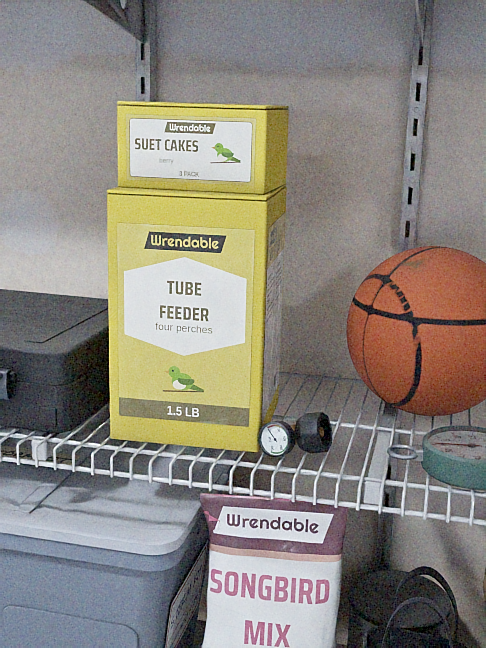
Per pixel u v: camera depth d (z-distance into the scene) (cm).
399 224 133.6
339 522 112.9
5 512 114.3
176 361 105.2
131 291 103.9
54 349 108.5
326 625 113.3
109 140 141.6
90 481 124.6
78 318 123.2
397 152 131.0
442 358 108.5
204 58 134.6
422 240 133.3
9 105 144.3
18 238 149.9
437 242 132.9
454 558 144.9
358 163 132.8
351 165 133.1
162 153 102.0
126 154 103.1
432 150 129.7
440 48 125.9
